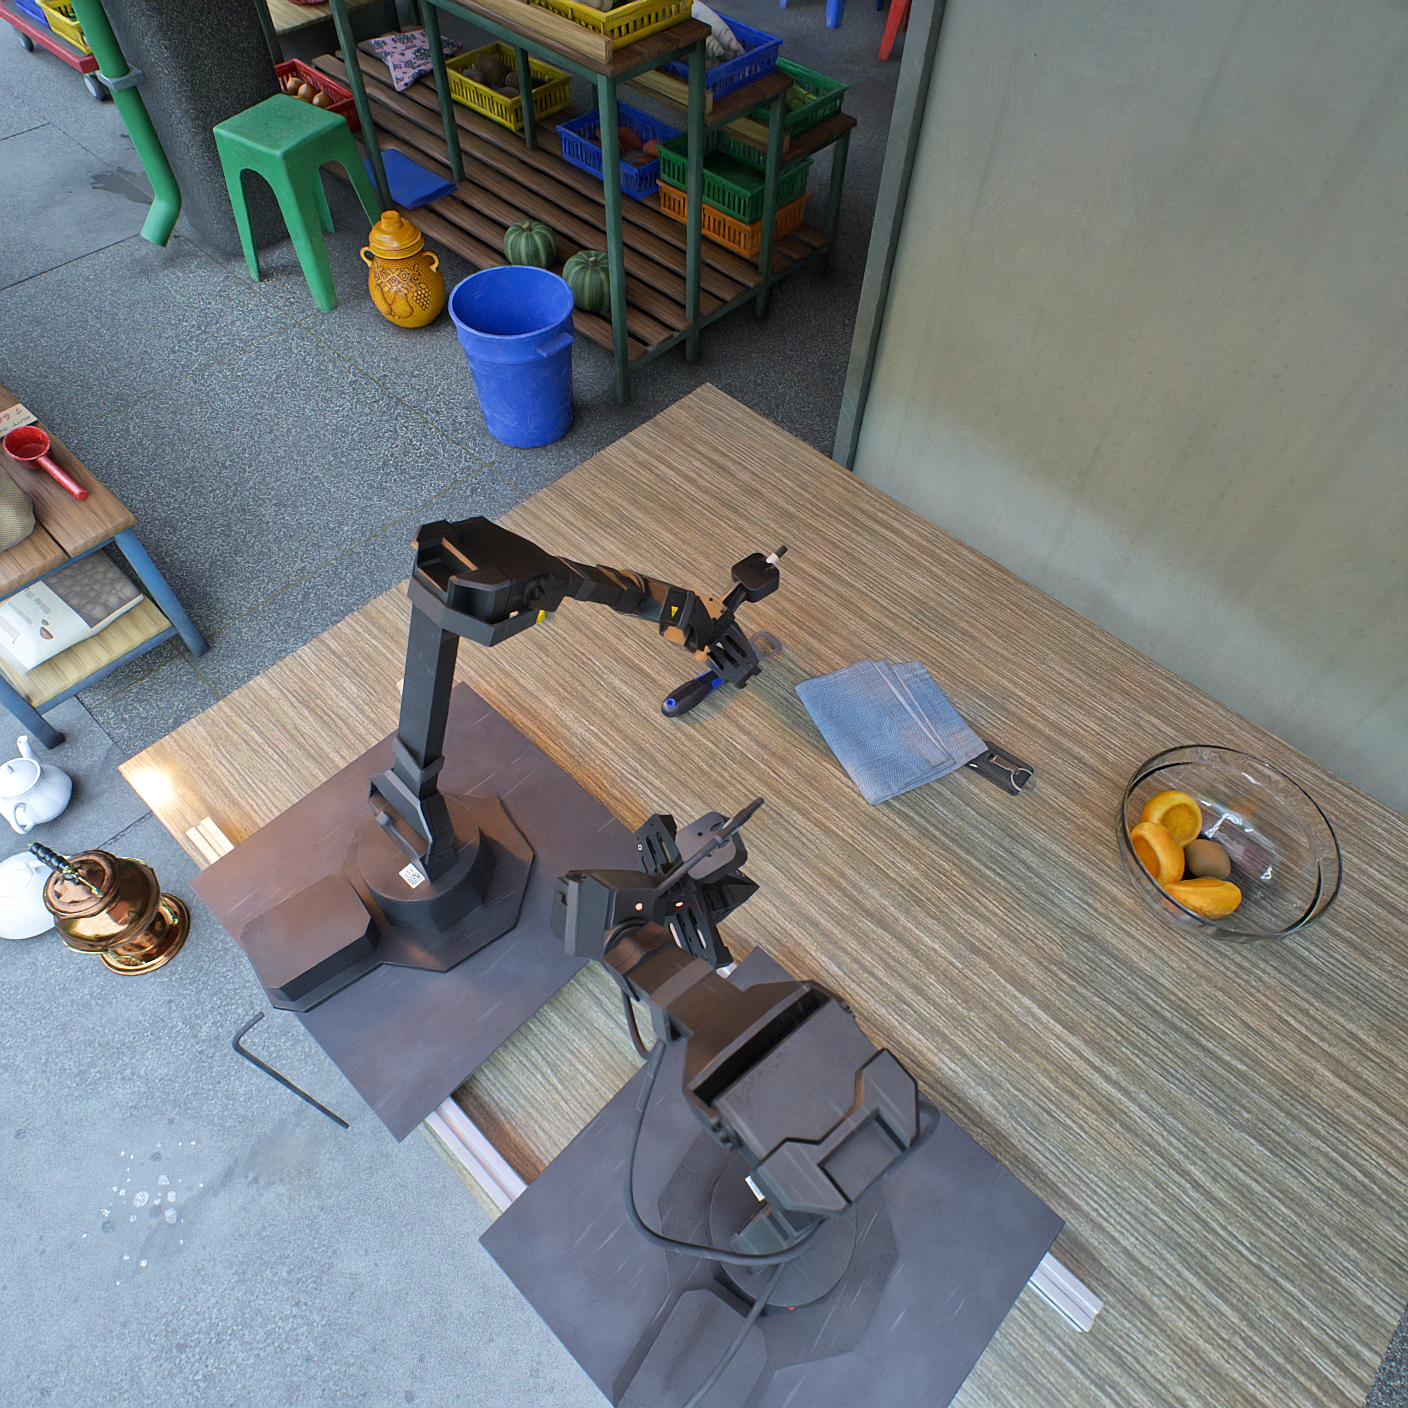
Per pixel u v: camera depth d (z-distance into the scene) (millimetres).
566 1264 854
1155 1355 857
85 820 2017
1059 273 1203
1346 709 1288
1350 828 1164
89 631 2081
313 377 2853
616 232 2384
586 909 733
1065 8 1022
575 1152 906
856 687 1252
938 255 1308
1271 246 1021
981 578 1379
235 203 2921
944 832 1147
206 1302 1542
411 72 3657
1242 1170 945
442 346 2953
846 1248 795
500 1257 856
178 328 2969
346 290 3104
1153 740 1229
